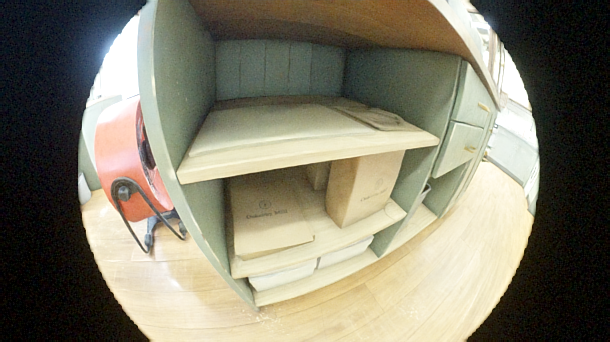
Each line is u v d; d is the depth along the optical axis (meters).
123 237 0.552
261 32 0.385
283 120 0.298
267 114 0.333
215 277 0.579
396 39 0.307
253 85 0.563
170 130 0.140
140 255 0.521
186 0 0.104
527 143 1.184
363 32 0.322
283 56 0.543
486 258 0.579
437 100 0.324
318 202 0.517
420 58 0.327
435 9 0.106
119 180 0.332
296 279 0.541
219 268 0.254
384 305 0.515
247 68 0.518
